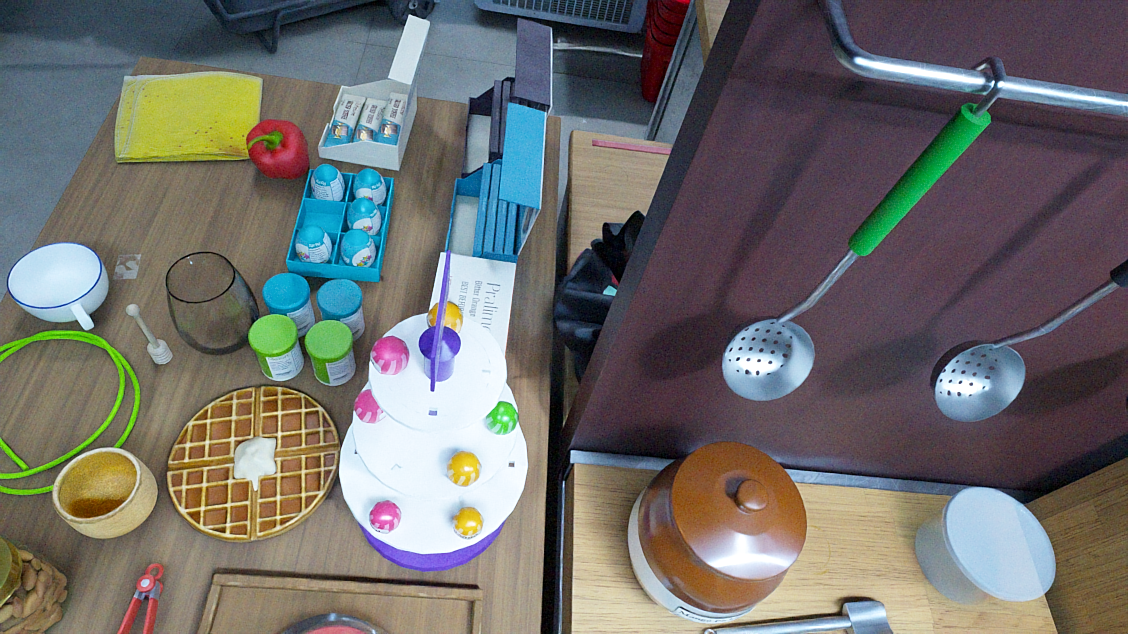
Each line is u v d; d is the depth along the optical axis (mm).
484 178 985
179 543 742
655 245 533
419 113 1150
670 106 2001
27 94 2204
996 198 481
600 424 795
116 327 863
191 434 791
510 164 859
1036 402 723
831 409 749
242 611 711
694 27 1839
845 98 416
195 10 2539
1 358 816
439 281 868
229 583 711
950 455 839
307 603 724
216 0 2192
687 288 576
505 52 2685
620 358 672
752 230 515
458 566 772
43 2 2439
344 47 2557
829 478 880
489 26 2757
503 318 853
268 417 817
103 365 835
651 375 698
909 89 410
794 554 628
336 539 768
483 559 780
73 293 872
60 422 791
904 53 390
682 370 688
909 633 780
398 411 546
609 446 845
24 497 743
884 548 829
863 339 633
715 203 492
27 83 2229
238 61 2431
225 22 2319
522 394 899
